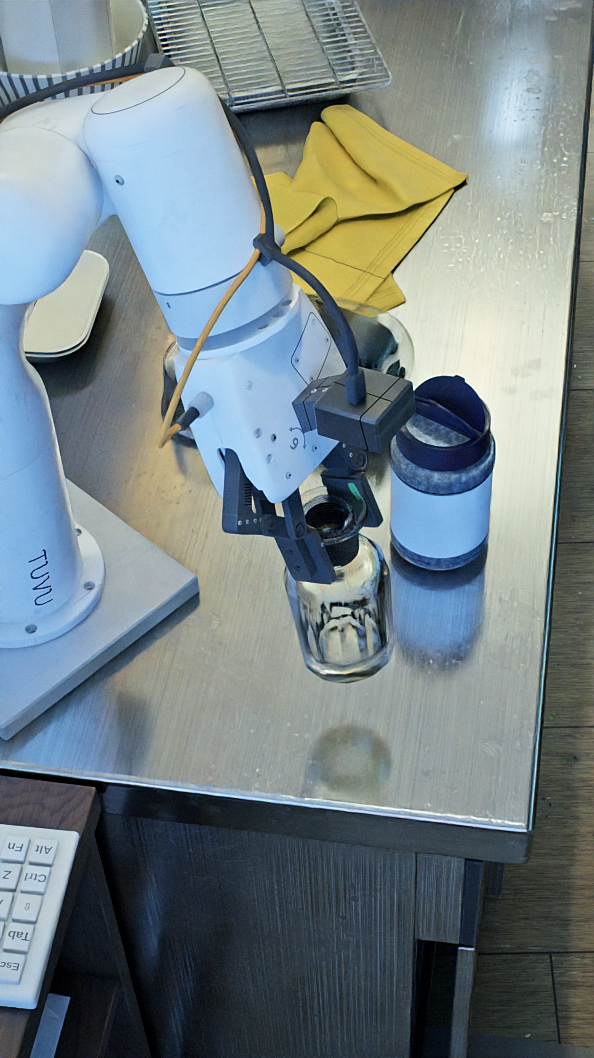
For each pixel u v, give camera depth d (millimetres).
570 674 2122
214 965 1273
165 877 1180
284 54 1697
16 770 1099
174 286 866
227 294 854
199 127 825
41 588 1130
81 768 1094
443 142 1576
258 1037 1360
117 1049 1362
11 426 1017
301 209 1468
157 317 1413
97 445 1307
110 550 1204
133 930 1252
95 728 1116
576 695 2099
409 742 1097
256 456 904
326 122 1589
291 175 1549
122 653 1160
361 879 1135
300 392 921
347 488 994
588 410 2461
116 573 1188
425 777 1077
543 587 1185
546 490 1252
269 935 1220
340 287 1423
